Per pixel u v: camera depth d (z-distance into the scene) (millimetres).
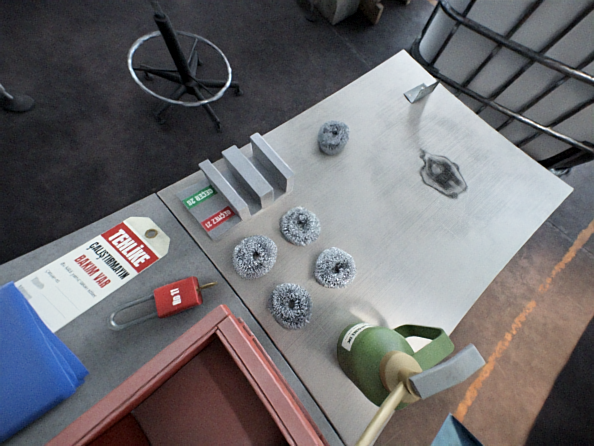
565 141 1277
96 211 1122
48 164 1162
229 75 1287
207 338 219
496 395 1132
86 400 262
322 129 387
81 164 1183
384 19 1913
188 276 312
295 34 1717
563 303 1337
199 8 1636
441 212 408
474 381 1135
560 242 1466
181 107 1377
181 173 1246
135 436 246
